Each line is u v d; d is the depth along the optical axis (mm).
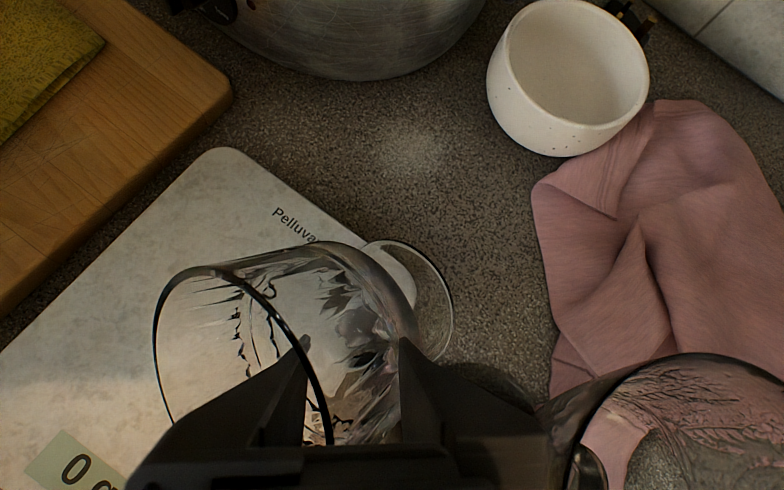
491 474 106
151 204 319
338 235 333
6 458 265
